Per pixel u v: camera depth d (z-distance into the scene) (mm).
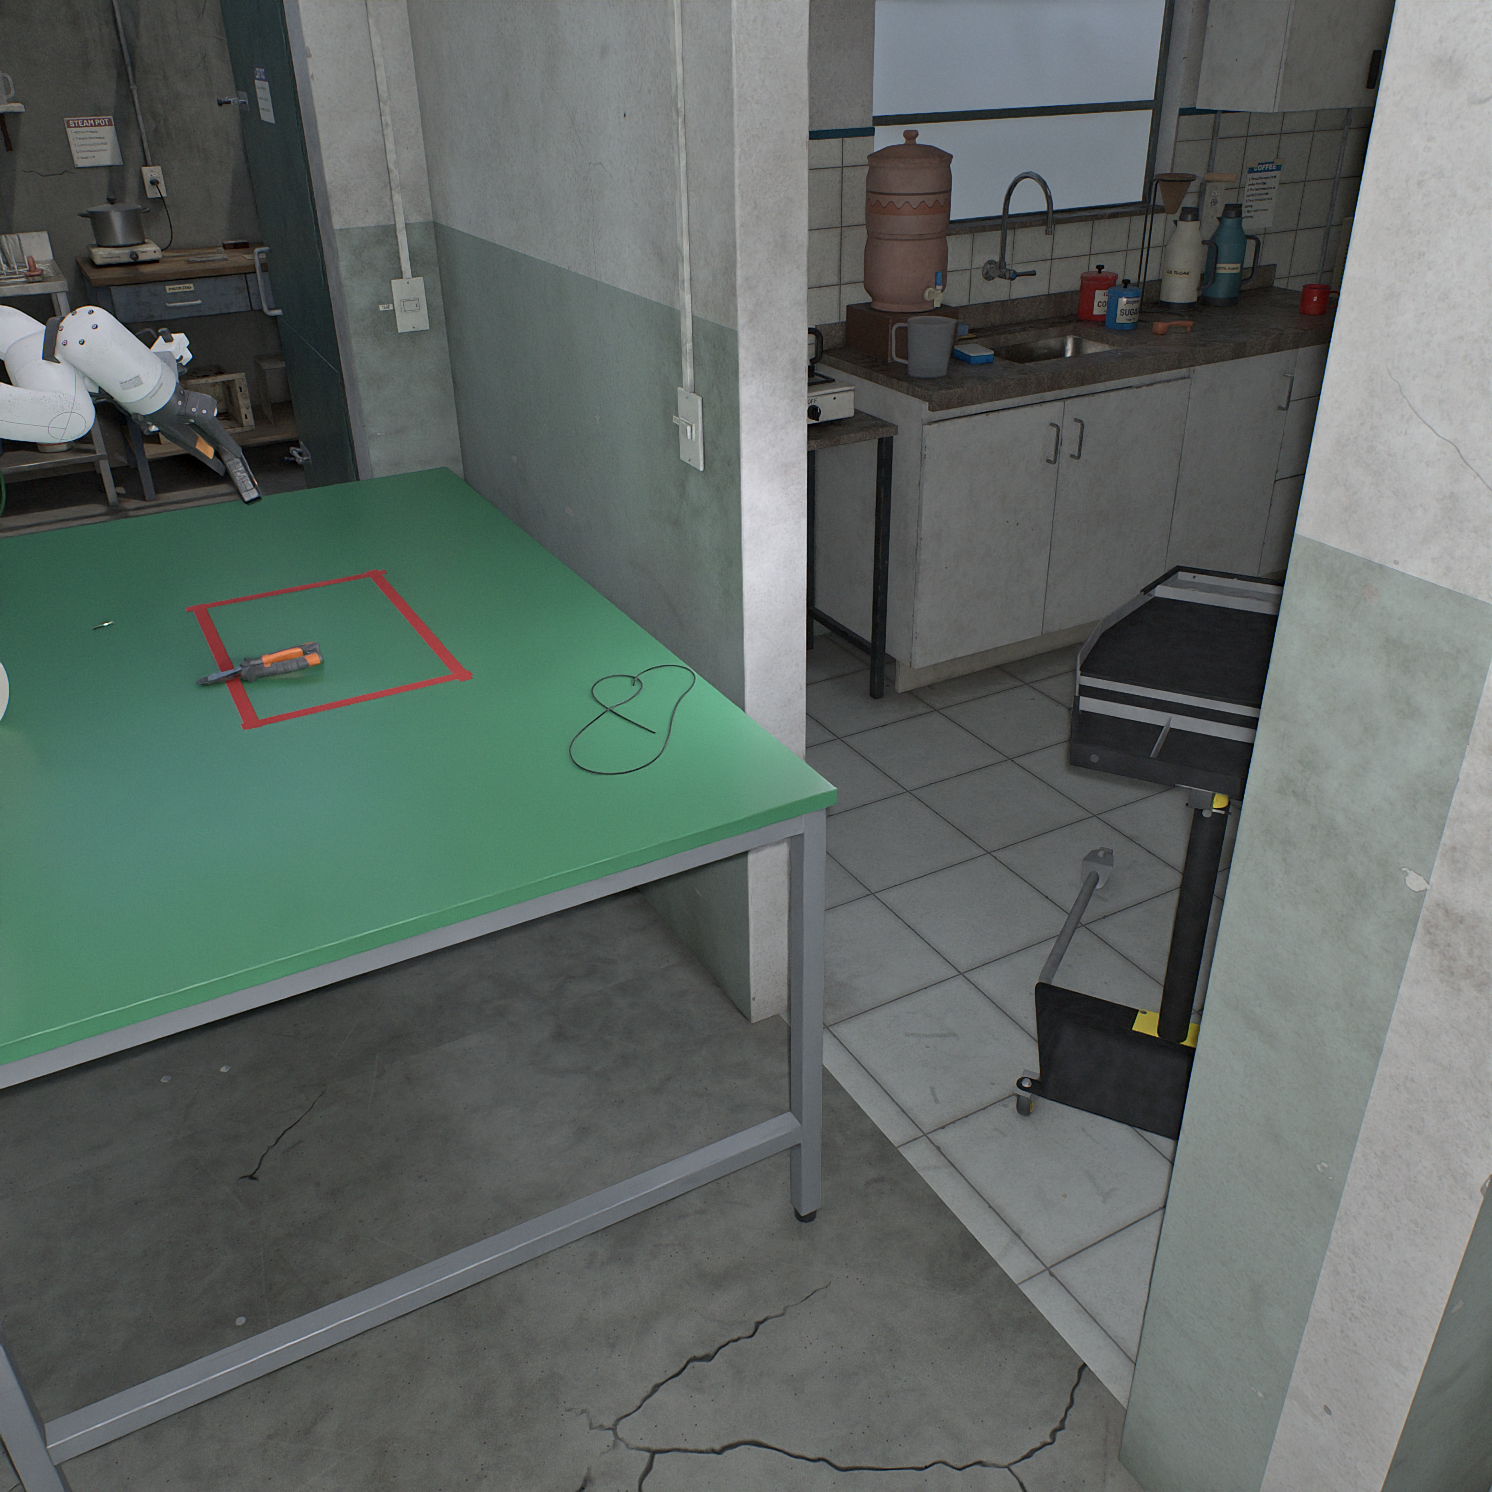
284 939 1472
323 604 2325
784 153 1842
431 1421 1828
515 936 2795
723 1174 1967
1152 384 3668
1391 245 1002
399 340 3142
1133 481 3780
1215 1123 1425
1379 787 1132
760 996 2521
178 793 1758
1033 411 3493
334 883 1567
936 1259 2051
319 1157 2258
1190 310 4101
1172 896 2881
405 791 1752
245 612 2299
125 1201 2181
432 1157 2254
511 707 1962
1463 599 1021
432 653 2136
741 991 2545
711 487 2125
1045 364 3503
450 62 2707
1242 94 3808
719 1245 2082
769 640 2180
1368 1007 1201
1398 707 1096
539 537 2948
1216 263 4037
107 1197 2189
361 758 1834
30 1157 2269
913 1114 2323
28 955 1455
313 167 2995
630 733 1884
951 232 3736
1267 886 1274
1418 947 1137
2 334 1778
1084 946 2732
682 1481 1747
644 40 1958
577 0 2122
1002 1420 1815
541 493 2863
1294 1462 1447
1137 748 1987
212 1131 2316
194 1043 2518
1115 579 3911
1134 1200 2146
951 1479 1743
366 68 2871
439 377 3224
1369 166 1002
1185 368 3721
